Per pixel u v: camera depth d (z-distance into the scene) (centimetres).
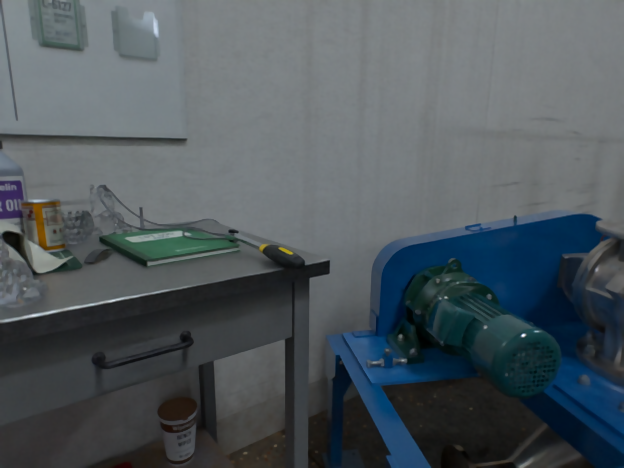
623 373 114.3
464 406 189.2
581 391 110.5
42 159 105.9
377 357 128.0
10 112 99.0
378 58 166.5
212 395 140.3
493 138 225.4
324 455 156.5
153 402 135.8
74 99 106.3
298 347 90.1
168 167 125.0
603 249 127.0
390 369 121.0
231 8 127.7
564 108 267.4
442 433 170.9
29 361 60.1
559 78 256.5
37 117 102.3
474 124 212.8
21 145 102.8
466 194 219.8
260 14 133.6
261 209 146.9
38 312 57.4
